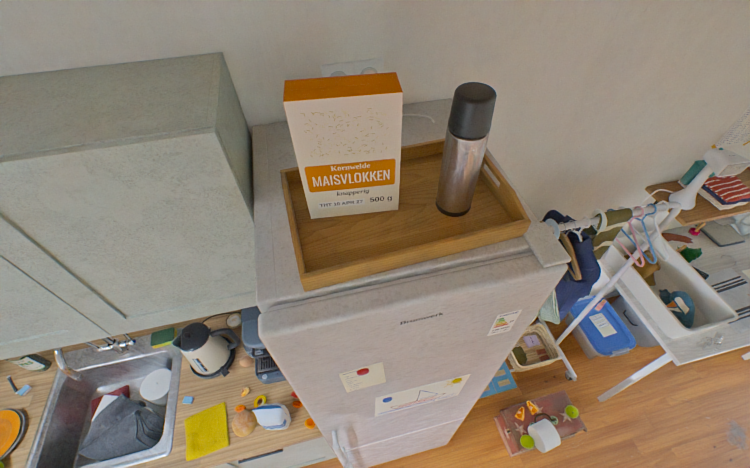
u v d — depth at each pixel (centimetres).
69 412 146.9
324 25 86.4
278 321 62.6
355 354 76.1
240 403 141.3
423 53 97.4
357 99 56.9
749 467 203.5
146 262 85.6
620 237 206.4
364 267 65.4
